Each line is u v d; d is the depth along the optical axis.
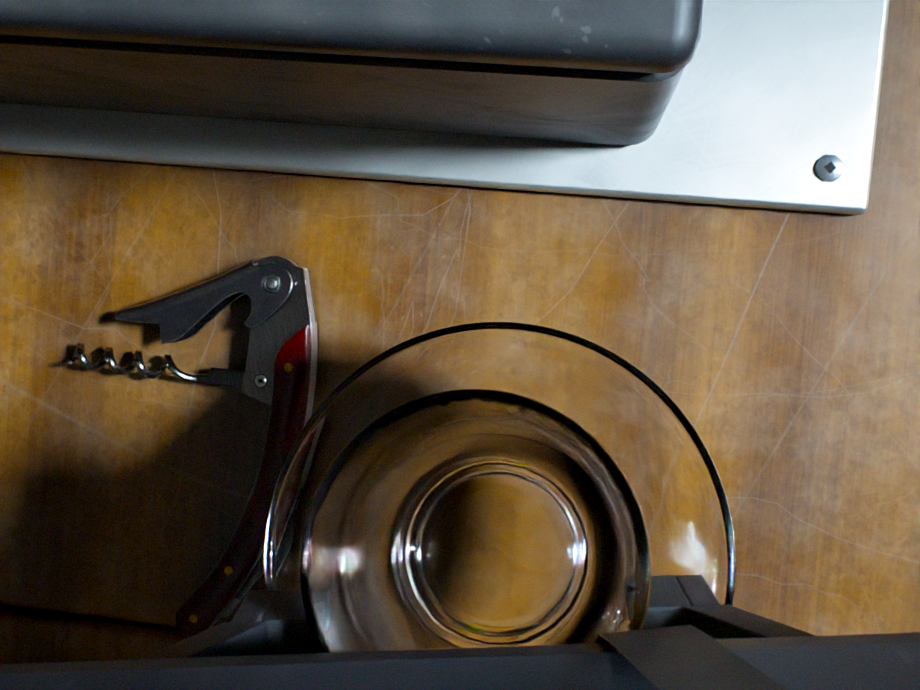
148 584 0.328
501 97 0.236
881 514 0.299
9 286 0.330
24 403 0.331
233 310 0.321
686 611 0.173
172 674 0.136
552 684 0.129
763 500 0.303
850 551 0.301
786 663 0.132
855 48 0.289
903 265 0.296
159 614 0.328
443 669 0.134
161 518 0.327
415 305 0.314
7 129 0.321
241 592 0.316
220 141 0.313
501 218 0.309
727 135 0.294
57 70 0.250
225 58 0.218
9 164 0.328
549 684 0.129
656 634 0.141
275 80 0.238
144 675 0.136
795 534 0.303
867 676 0.127
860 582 0.301
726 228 0.301
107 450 0.328
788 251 0.299
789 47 0.291
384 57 0.211
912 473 0.298
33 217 0.328
